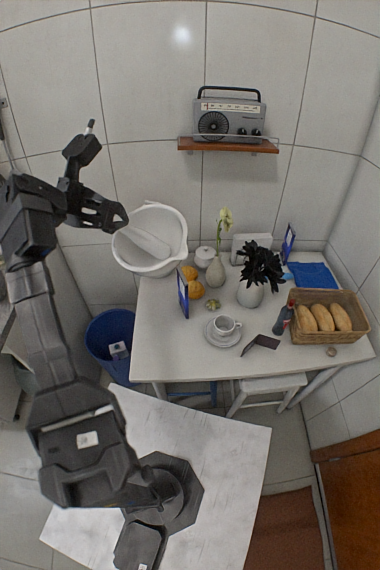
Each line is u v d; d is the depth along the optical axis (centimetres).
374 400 67.5
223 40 47.5
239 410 124.9
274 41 47.1
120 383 130.2
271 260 71.8
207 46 48.7
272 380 92.9
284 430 115.7
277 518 83.8
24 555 63.7
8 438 104.4
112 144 68.0
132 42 46.7
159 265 41.2
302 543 73.7
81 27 41.7
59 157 68.6
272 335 74.0
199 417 60.3
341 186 80.7
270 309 81.1
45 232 22.9
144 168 74.9
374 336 71.1
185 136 67.6
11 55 42.9
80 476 17.0
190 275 88.0
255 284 70.3
